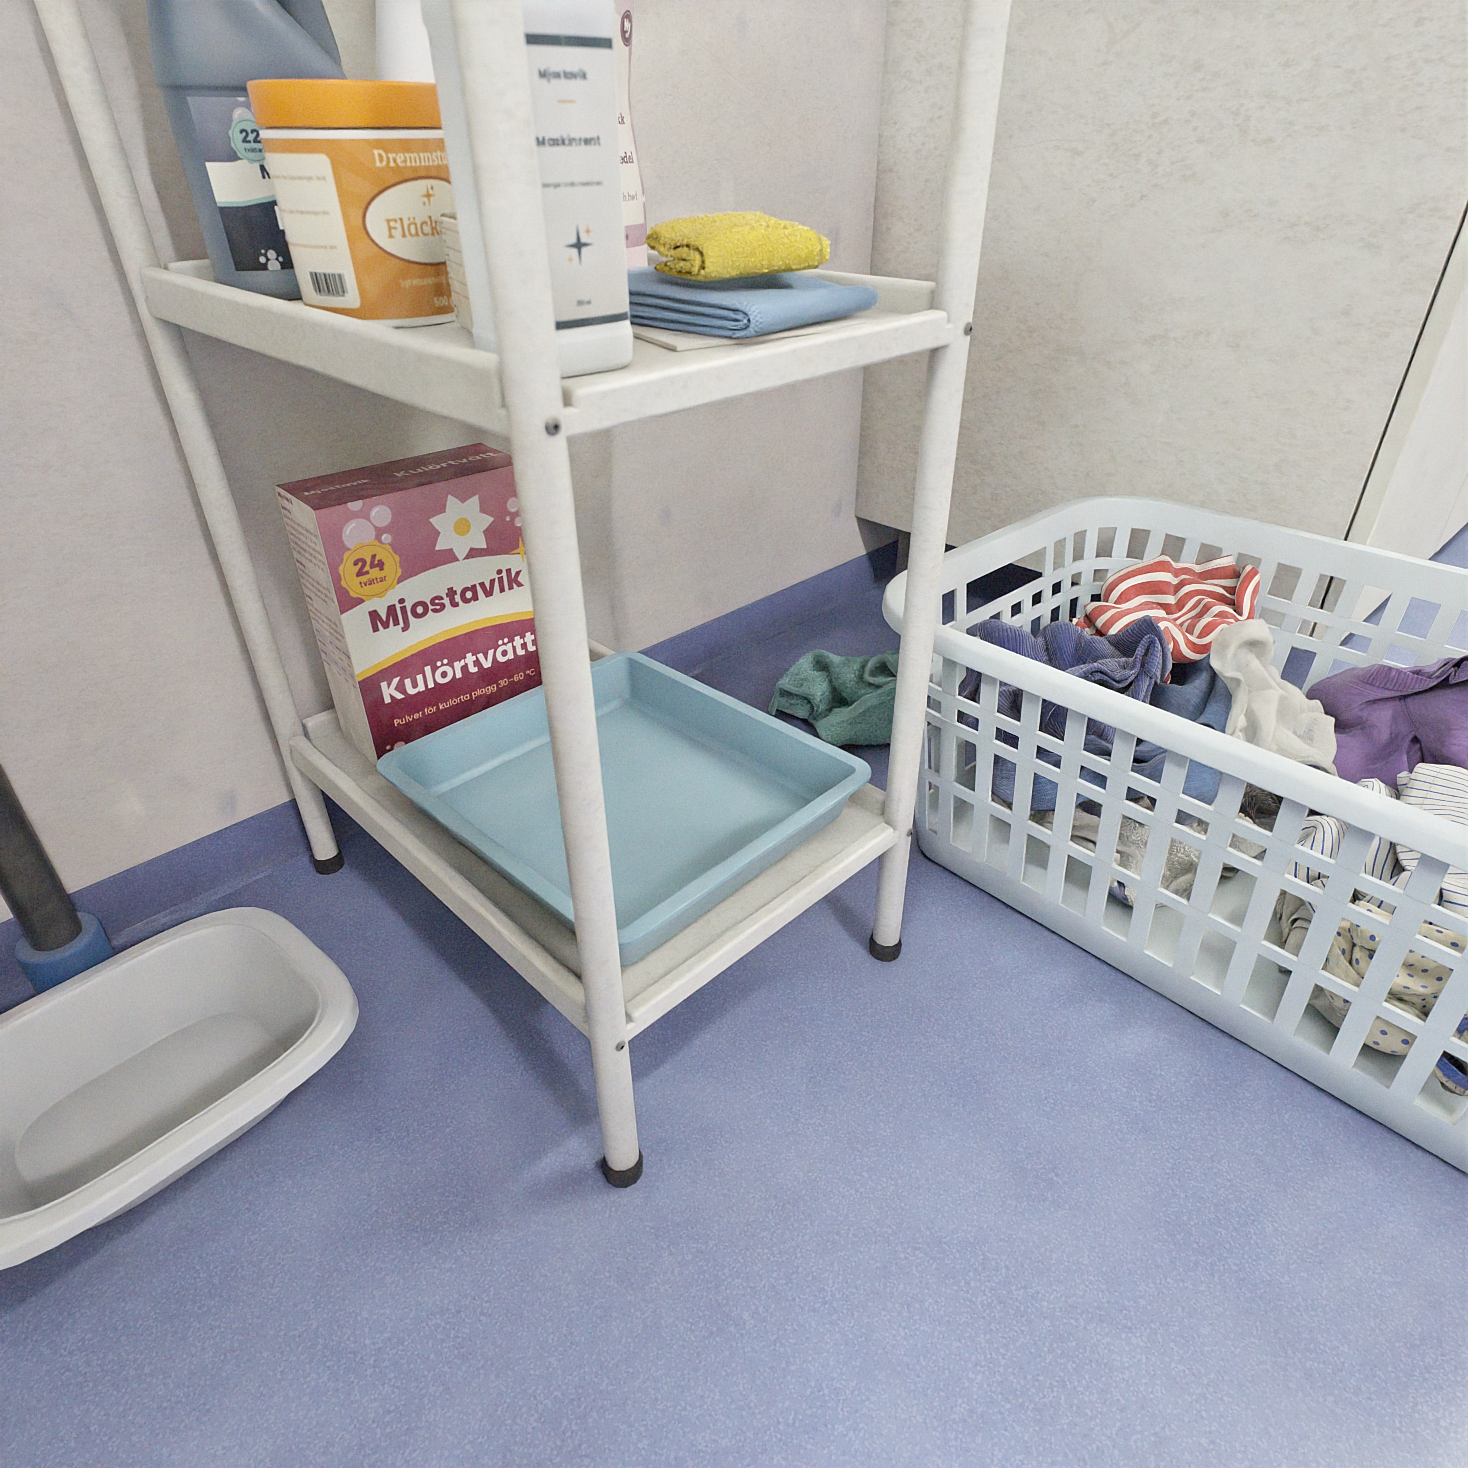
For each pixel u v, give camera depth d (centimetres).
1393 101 73.8
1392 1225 57.3
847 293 48.9
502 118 29.7
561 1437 48.4
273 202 55.2
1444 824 49.3
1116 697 60.5
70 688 69.1
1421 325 77.7
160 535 69.4
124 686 71.6
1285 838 57.0
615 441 94.8
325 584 67.6
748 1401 49.6
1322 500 87.2
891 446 118.6
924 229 104.6
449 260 48.3
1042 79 90.6
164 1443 48.5
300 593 78.2
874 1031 69.5
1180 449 94.2
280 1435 48.7
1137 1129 62.6
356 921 79.7
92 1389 50.6
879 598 133.5
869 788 70.1
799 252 48.1
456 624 74.0
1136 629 74.2
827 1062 67.2
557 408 34.9
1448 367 81.1
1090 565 94.7
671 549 105.8
